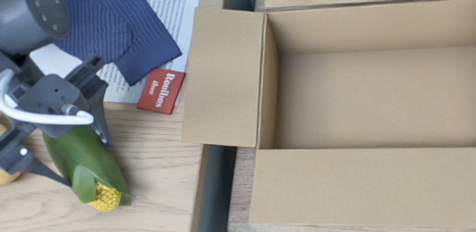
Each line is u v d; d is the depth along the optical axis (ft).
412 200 2.182
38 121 1.854
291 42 2.886
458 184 2.193
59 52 2.840
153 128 2.603
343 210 2.199
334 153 2.352
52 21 2.012
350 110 2.819
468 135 2.678
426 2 2.569
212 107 2.492
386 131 2.749
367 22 2.709
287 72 2.954
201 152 2.525
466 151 2.268
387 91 2.824
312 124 2.825
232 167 3.084
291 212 2.227
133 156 2.568
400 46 2.866
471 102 2.734
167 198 2.467
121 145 2.598
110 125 2.645
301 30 2.792
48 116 1.853
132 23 2.817
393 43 2.847
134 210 2.472
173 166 2.517
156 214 2.449
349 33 2.793
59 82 2.035
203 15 2.655
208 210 2.685
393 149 2.322
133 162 2.557
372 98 2.823
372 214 2.173
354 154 2.335
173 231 2.409
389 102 2.801
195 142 2.433
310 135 2.806
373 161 2.303
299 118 2.848
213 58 2.579
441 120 2.725
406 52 2.884
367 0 2.596
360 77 2.875
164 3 2.846
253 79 2.553
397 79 2.838
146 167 2.537
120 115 2.656
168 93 2.636
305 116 2.847
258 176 2.343
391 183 2.235
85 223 2.488
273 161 2.374
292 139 2.814
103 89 2.309
